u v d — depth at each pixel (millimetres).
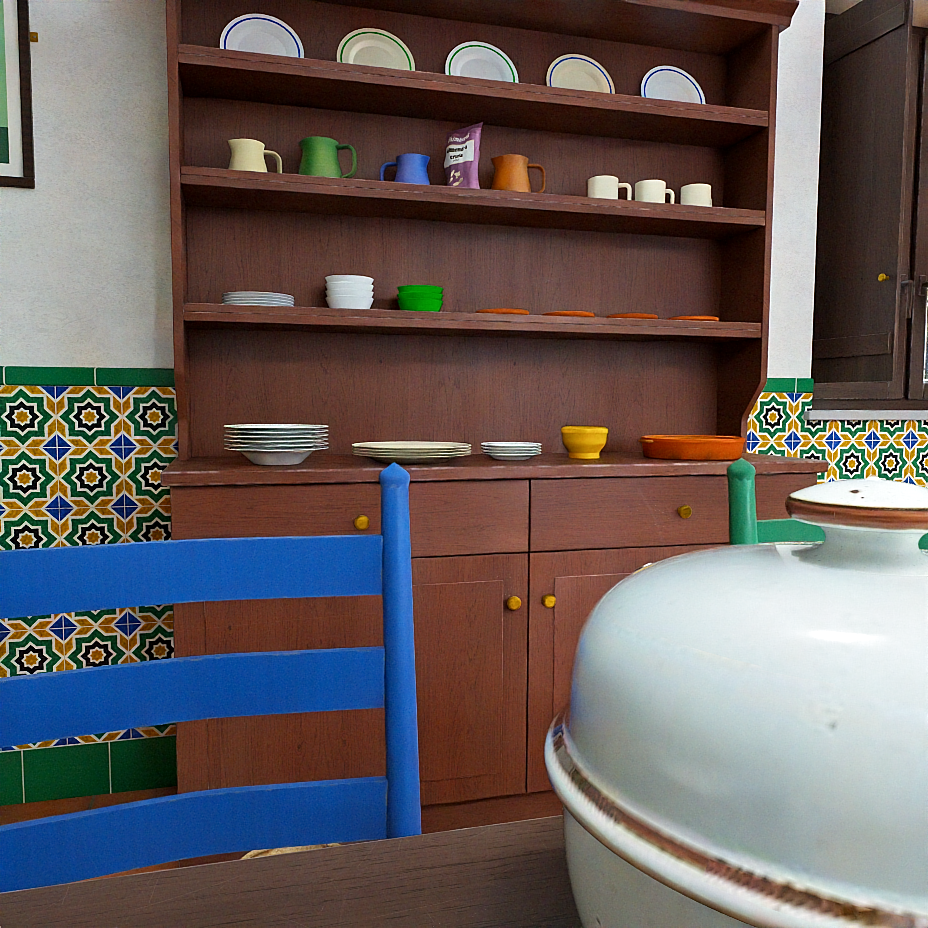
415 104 2057
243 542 754
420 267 2191
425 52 2151
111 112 1994
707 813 248
